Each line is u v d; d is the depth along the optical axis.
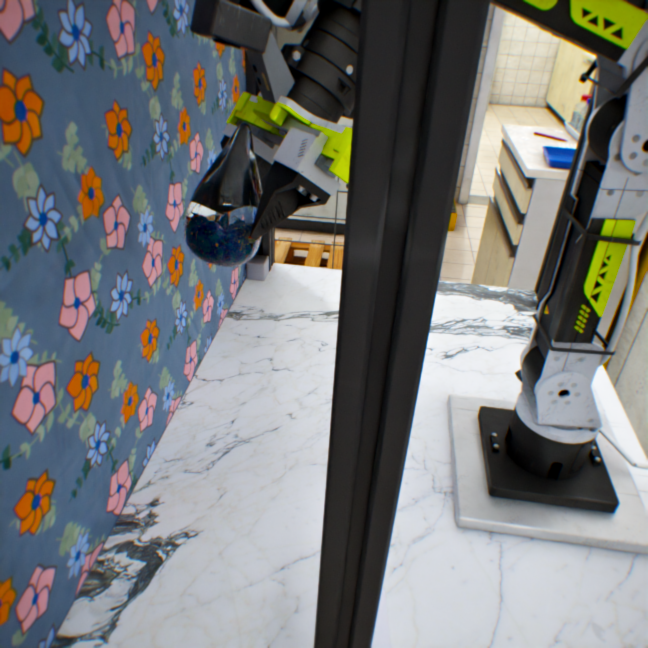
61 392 0.472
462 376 0.859
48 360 0.448
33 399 0.433
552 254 0.575
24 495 0.436
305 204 0.430
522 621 0.542
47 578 0.484
